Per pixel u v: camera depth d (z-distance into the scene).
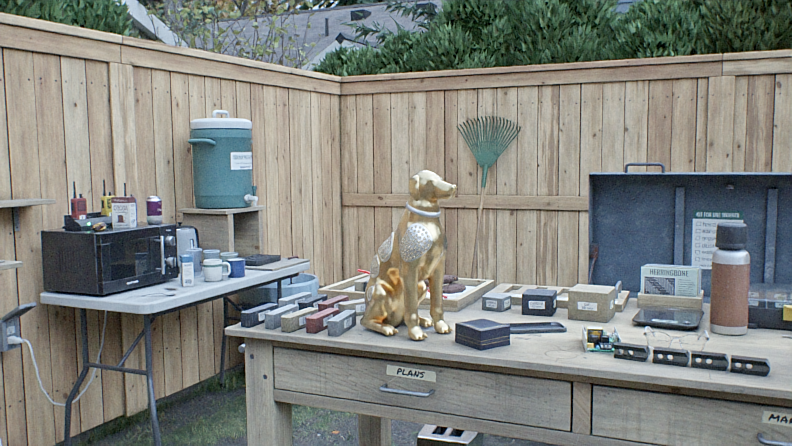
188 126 3.937
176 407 3.729
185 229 3.507
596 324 1.911
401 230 1.780
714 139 4.397
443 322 1.833
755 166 4.336
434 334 1.823
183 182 3.916
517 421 1.639
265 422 1.931
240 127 3.697
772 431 1.423
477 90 5.010
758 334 1.789
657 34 5.249
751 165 4.345
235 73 4.267
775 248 3.432
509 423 1.650
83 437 3.403
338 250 5.507
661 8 5.332
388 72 6.308
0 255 2.944
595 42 5.561
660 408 1.507
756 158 4.330
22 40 2.982
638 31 5.330
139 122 3.611
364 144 5.396
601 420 1.560
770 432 1.424
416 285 1.765
